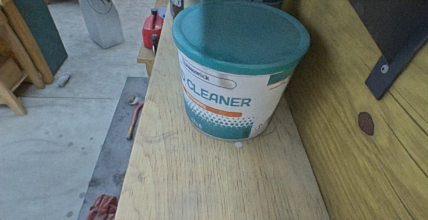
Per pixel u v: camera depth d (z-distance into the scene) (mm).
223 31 280
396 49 179
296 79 376
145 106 377
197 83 277
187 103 332
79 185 1950
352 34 242
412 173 172
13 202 1826
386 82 192
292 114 388
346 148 248
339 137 261
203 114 310
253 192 289
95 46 3388
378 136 204
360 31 230
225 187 290
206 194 283
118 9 4266
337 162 264
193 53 243
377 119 206
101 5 3014
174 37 266
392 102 190
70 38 3495
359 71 231
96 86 2802
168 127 350
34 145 2183
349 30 247
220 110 290
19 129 2297
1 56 2395
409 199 174
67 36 3528
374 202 206
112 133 1252
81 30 3674
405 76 178
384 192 196
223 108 286
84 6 3129
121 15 4110
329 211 276
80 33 3610
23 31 2320
